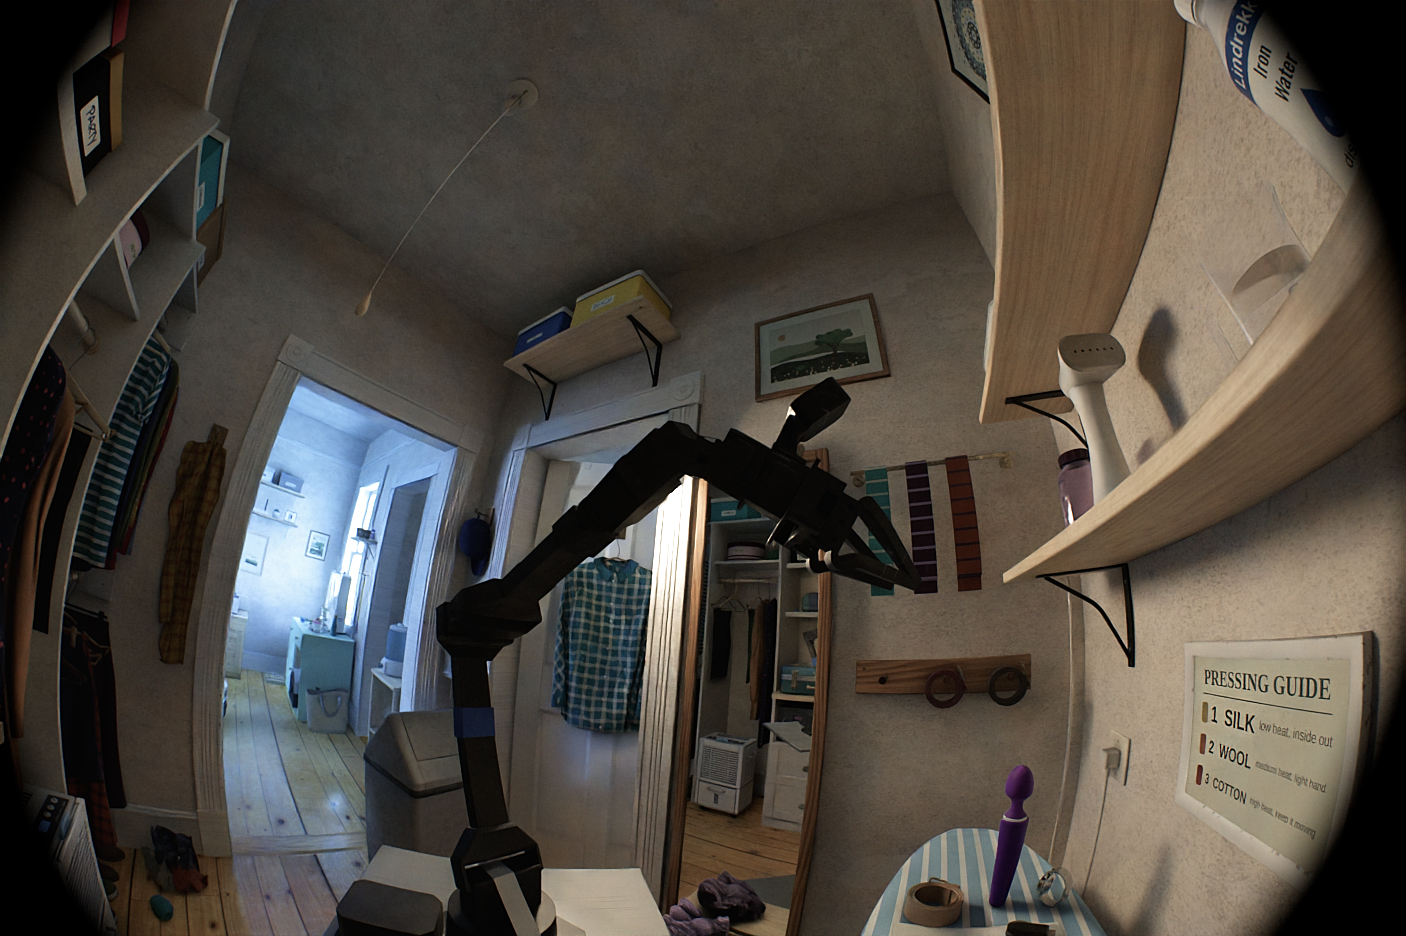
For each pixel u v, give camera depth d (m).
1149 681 0.328
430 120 0.954
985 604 0.754
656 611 1.194
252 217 0.945
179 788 0.491
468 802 0.325
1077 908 0.206
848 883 0.651
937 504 0.888
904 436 0.986
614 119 1.041
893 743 0.752
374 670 1.726
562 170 1.228
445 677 1.653
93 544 0.354
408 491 2.891
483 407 2.069
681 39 0.777
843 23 0.666
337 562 3.495
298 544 3.135
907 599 0.857
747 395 1.301
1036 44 0.144
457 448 1.902
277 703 2.049
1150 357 0.325
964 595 0.787
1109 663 0.469
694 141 1.116
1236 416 0.078
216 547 0.879
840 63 0.787
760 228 1.452
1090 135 0.193
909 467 0.887
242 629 2.211
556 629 1.691
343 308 1.391
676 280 1.719
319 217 1.228
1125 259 0.298
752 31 0.736
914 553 0.817
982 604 0.758
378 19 0.551
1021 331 0.477
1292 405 0.054
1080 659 0.588
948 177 1.064
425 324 1.775
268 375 1.107
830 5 0.623
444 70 0.789
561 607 1.646
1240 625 0.164
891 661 0.814
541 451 1.878
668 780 0.973
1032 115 0.206
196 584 0.795
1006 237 0.344
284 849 0.749
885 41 0.686
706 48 0.801
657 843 0.913
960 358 0.955
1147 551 0.349
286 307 1.154
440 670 1.639
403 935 0.197
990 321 0.593
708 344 1.472
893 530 0.258
